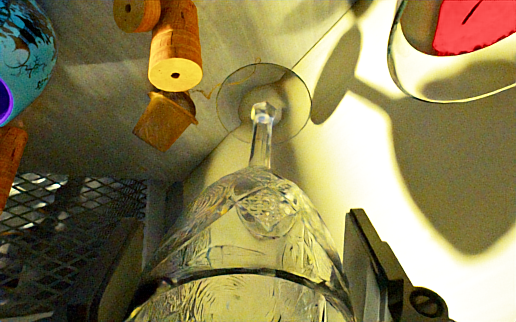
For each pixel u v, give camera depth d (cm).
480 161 18.4
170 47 20.3
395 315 9.6
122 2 21.9
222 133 37.9
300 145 29.3
